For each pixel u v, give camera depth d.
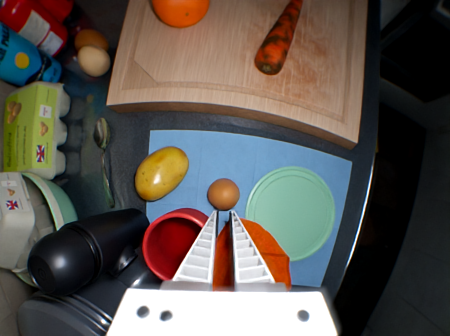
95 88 0.177
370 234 1.072
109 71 0.166
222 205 0.203
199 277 0.114
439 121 0.484
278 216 0.239
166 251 0.246
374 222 1.033
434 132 0.598
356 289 1.261
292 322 0.062
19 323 0.214
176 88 0.158
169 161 0.191
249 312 0.067
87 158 0.224
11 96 0.120
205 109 0.184
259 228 0.237
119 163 0.227
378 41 0.104
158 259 0.216
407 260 1.000
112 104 0.166
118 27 0.131
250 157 0.215
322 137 0.188
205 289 0.092
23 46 0.082
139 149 0.219
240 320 0.065
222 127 0.202
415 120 0.644
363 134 0.178
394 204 0.954
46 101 0.141
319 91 0.143
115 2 0.109
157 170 0.190
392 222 1.009
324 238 0.245
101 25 0.127
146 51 0.135
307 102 0.152
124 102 0.165
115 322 0.066
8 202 0.124
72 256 0.113
